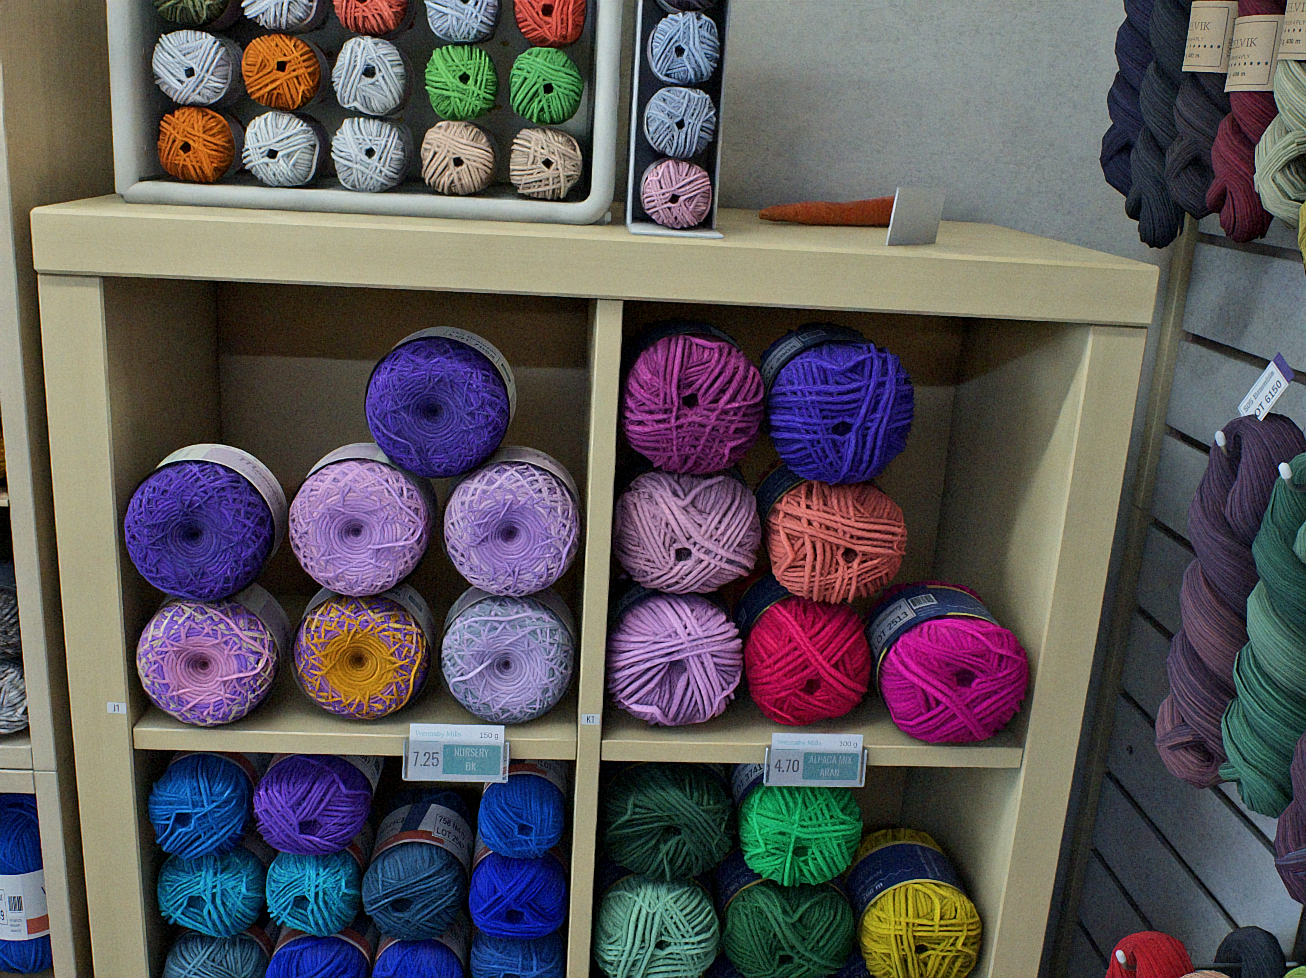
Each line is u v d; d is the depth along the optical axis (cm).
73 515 90.4
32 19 87.1
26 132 87.0
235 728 96.7
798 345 94.8
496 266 86.8
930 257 88.6
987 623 99.1
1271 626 84.2
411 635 96.7
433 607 122.8
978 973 109.5
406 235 85.8
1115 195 127.8
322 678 96.7
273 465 119.9
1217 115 97.0
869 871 111.6
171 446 103.4
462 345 93.4
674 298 88.3
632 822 101.5
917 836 115.8
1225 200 93.7
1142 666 135.7
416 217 92.5
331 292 115.7
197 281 109.0
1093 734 144.5
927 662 97.2
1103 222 128.5
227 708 95.1
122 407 91.2
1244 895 113.8
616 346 89.7
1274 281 112.9
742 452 92.7
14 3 84.1
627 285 87.8
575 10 91.3
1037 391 101.4
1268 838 112.9
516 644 97.1
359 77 91.3
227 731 96.3
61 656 97.3
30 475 90.4
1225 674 92.9
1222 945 105.9
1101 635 141.7
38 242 84.4
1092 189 127.5
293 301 115.7
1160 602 132.2
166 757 104.9
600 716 97.8
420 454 92.9
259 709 97.0
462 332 96.1
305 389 118.0
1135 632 137.7
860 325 119.8
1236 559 90.3
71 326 86.6
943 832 120.7
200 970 102.0
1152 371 133.4
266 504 92.7
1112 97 112.2
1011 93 124.3
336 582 94.1
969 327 118.8
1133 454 135.9
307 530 92.7
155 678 94.1
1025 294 89.8
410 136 99.1
